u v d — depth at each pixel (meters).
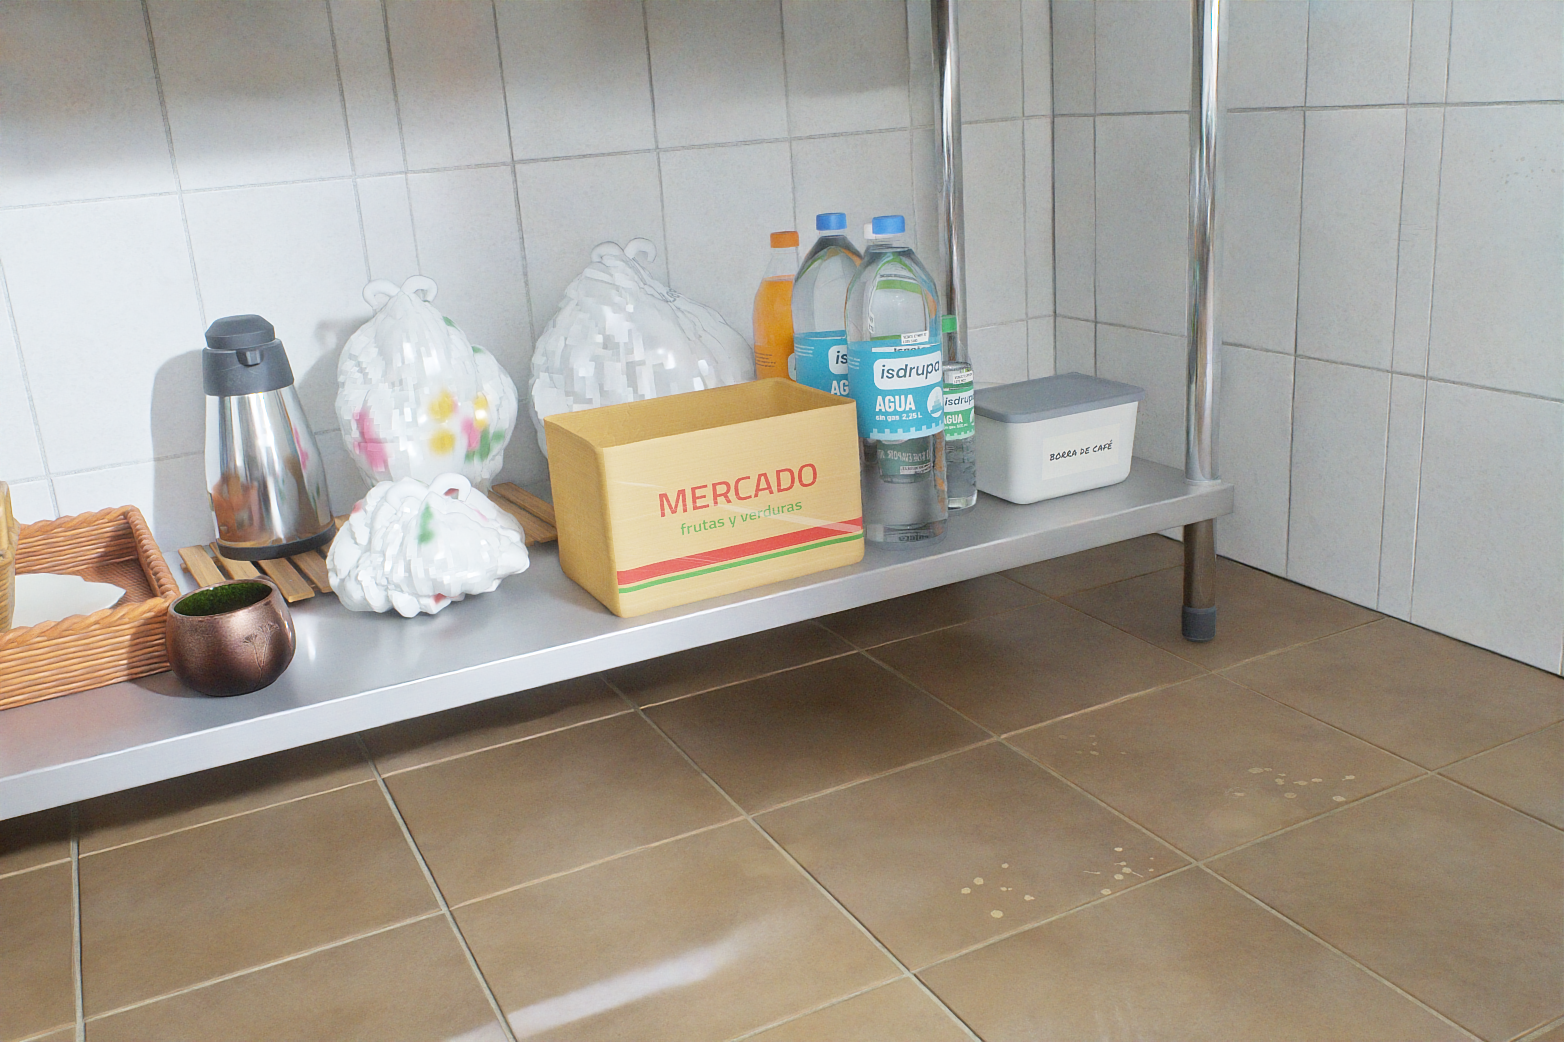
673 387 1.644
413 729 1.609
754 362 1.748
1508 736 1.410
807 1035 1.038
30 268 1.561
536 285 1.827
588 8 1.774
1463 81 1.498
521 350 1.839
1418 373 1.624
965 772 1.418
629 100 1.826
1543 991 1.027
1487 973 1.052
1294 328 1.779
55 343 1.590
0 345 1.565
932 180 2.060
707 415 1.528
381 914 1.238
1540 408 1.491
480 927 1.207
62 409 1.609
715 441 1.342
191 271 1.636
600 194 1.837
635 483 1.313
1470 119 1.500
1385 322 1.651
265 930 1.226
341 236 1.703
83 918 1.265
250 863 1.340
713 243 1.926
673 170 1.875
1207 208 1.538
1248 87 1.770
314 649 1.320
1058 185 2.148
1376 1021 1.009
